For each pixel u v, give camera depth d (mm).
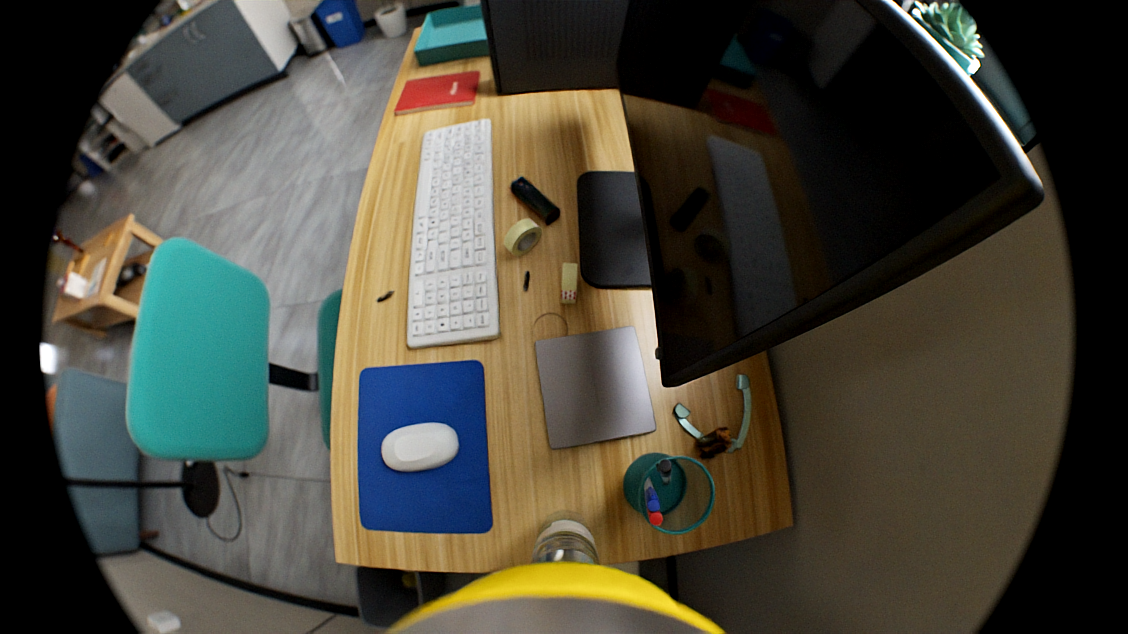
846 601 267
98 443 720
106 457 747
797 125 129
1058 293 88
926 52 56
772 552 442
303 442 1121
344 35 1909
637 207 519
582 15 470
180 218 1530
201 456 393
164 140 1908
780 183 149
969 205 57
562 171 559
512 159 570
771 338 168
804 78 116
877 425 266
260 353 583
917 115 68
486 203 516
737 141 183
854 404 301
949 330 184
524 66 565
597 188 532
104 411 781
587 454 421
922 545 188
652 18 296
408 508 396
